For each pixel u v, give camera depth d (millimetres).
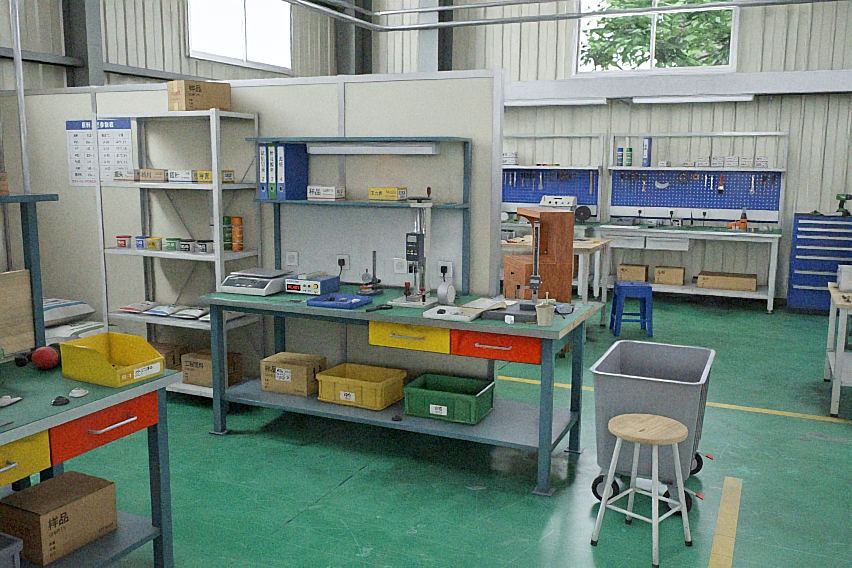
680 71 8671
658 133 8821
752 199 8521
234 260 5012
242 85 4794
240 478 3751
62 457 2331
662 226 8588
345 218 4585
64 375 2637
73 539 2594
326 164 4631
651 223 8812
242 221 4943
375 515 3371
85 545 2638
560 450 4150
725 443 4273
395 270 4485
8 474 2167
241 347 5086
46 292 5770
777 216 8378
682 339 6793
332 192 4413
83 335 5057
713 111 8602
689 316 7819
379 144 4242
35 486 2682
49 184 5602
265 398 4282
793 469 3917
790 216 8441
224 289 4321
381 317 3774
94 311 5425
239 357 4933
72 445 2361
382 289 4509
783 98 8311
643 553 3061
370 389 4089
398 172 4443
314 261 4716
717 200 8670
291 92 4662
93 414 2427
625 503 3510
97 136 4841
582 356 4056
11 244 5854
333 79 4527
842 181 8182
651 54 8784
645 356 3928
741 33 8375
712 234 8118
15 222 5803
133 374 2583
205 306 5163
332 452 4095
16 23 2805
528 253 9722
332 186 4408
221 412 4340
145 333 5418
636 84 8308
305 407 4132
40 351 2709
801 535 3220
